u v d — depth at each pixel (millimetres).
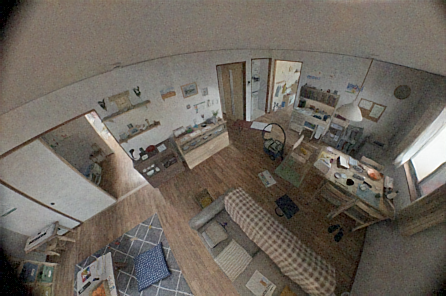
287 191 2211
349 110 1306
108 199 1917
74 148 2445
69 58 237
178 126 2463
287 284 901
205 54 2122
